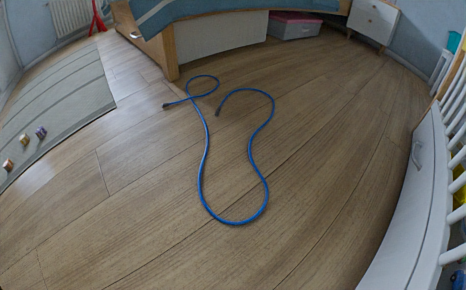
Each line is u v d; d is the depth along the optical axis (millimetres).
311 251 316
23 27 748
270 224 356
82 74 766
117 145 464
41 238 241
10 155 369
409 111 695
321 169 448
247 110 580
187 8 464
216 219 358
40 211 288
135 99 604
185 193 391
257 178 426
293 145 496
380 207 372
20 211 258
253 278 282
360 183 421
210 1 526
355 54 1123
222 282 275
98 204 346
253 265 300
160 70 745
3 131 453
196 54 735
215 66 769
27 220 253
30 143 427
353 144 511
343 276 273
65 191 348
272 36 1123
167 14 465
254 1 632
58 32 1201
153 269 276
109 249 284
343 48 1169
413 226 216
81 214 320
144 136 491
